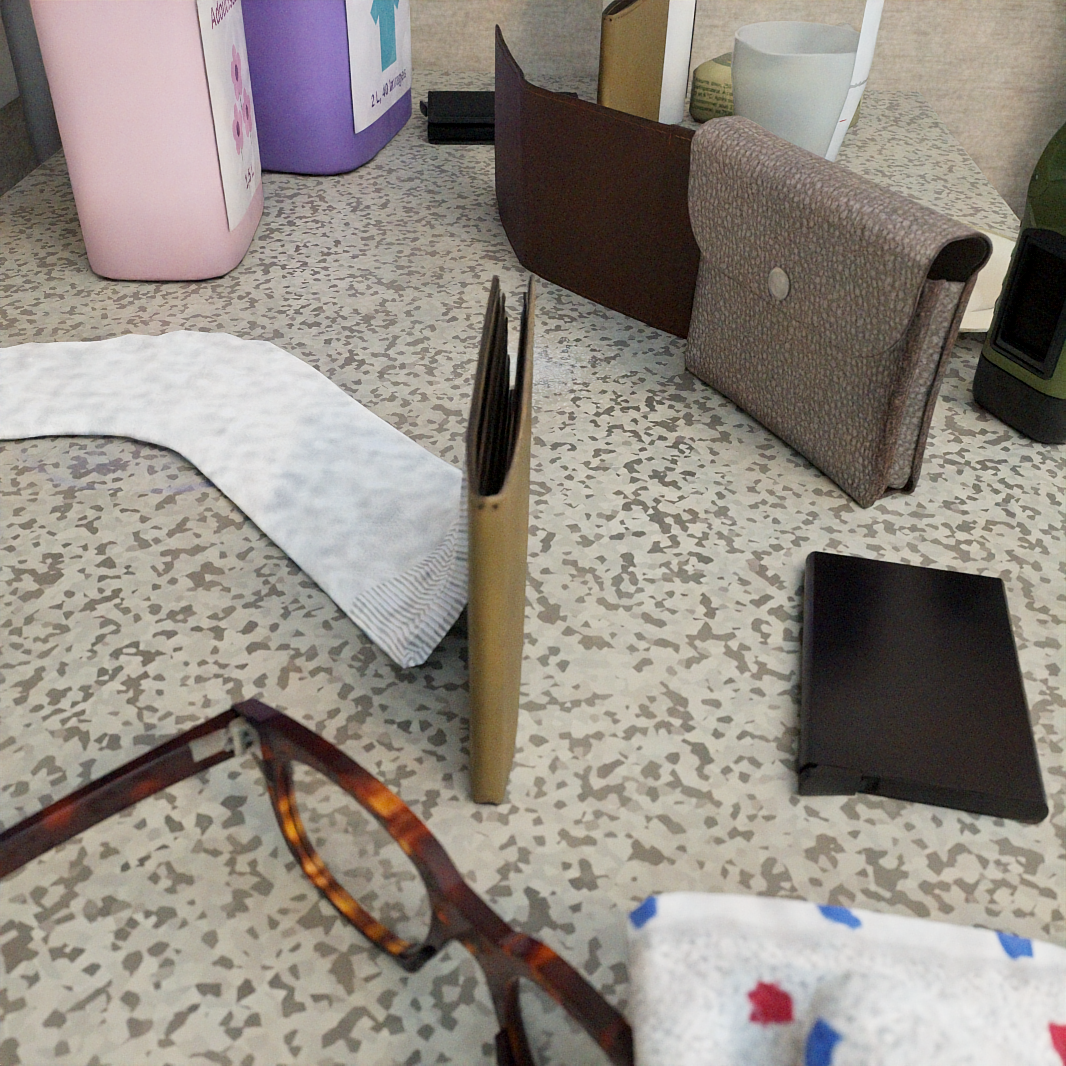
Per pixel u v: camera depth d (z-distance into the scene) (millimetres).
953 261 356
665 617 346
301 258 557
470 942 215
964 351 496
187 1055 231
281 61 610
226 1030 235
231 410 423
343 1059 231
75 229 578
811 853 276
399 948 246
